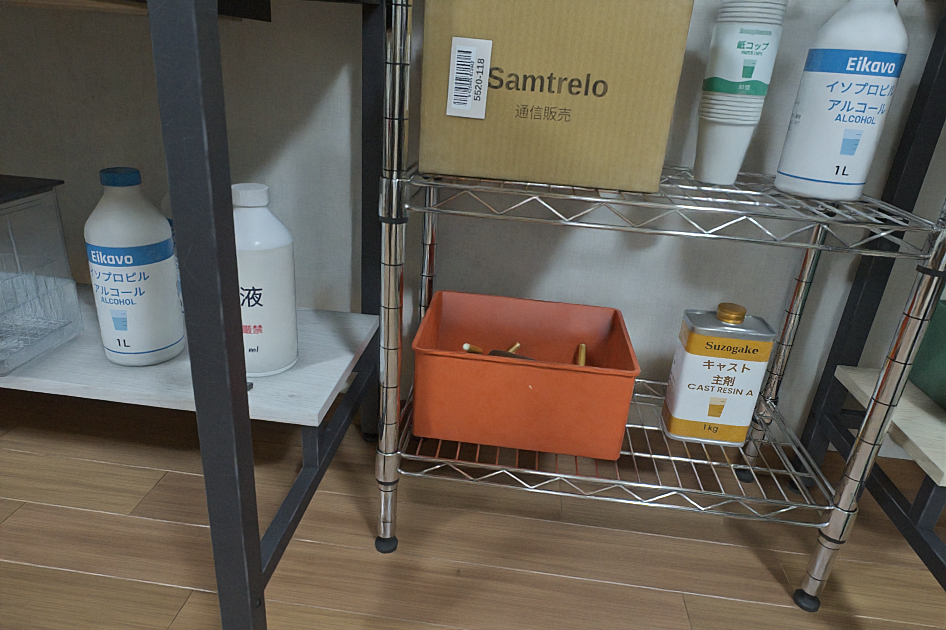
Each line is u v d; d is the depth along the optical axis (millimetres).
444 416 771
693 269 919
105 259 688
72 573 746
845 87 632
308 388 728
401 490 931
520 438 771
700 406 801
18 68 915
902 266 883
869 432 673
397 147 609
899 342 634
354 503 897
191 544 802
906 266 882
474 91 623
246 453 497
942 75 741
